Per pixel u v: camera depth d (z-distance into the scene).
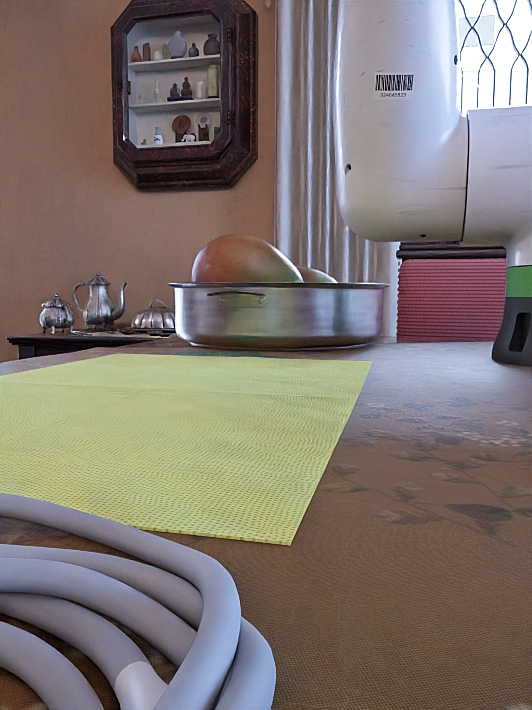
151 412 0.325
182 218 2.053
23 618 0.116
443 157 0.548
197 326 0.706
